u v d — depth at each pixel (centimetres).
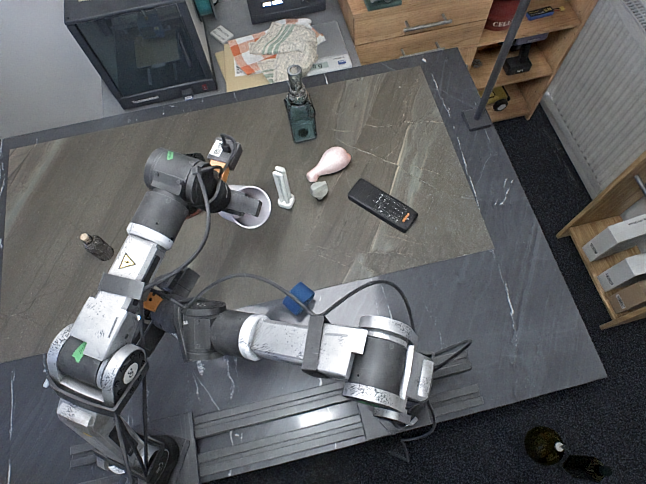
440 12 148.3
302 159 115.3
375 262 104.0
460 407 87.9
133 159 116.4
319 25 151.2
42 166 116.2
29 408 93.2
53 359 52.8
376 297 101.0
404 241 105.9
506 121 226.8
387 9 141.0
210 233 107.7
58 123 194.2
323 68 144.4
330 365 49.9
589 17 171.9
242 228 108.1
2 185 114.5
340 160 109.8
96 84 180.9
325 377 52.7
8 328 99.7
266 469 167.8
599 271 182.8
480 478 165.1
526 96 221.7
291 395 89.4
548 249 104.6
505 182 111.7
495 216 108.2
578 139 195.8
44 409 93.1
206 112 121.8
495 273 102.6
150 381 94.9
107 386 51.8
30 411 93.0
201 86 140.4
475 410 91.4
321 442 86.0
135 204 111.2
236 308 100.4
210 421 88.0
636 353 181.2
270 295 101.4
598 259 184.8
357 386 48.3
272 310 100.4
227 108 122.1
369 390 47.7
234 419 88.5
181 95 141.6
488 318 98.6
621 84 164.5
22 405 93.5
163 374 95.4
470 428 171.8
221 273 103.7
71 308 101.2
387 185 111.8
